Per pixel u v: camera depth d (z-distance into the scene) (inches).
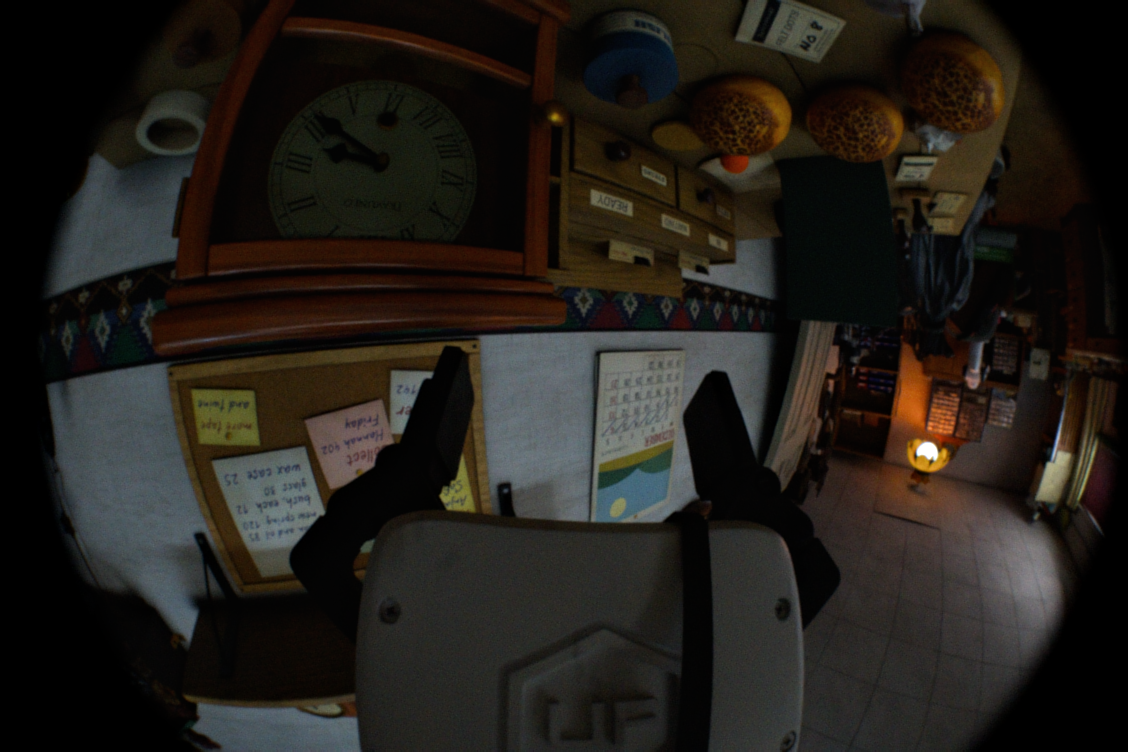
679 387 29.42
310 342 12.22
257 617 8.65
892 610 30.99
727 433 3.81
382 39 3.23
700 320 30.79
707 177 18.75
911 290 24.12
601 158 13.47
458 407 4.15
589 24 6.65
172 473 6.88
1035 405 33.20
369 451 14.23
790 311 15.68
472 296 5.44
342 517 2.69
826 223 13.30
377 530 3.13
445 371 3.86
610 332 23.73
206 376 8.33
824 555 3.04
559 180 12.61
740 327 36.54
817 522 65.89
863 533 56.15
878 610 32.73
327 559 2.41
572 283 20.13
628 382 24.96
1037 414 32.07
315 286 3.67
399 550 2.05
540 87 5.81
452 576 1.99
